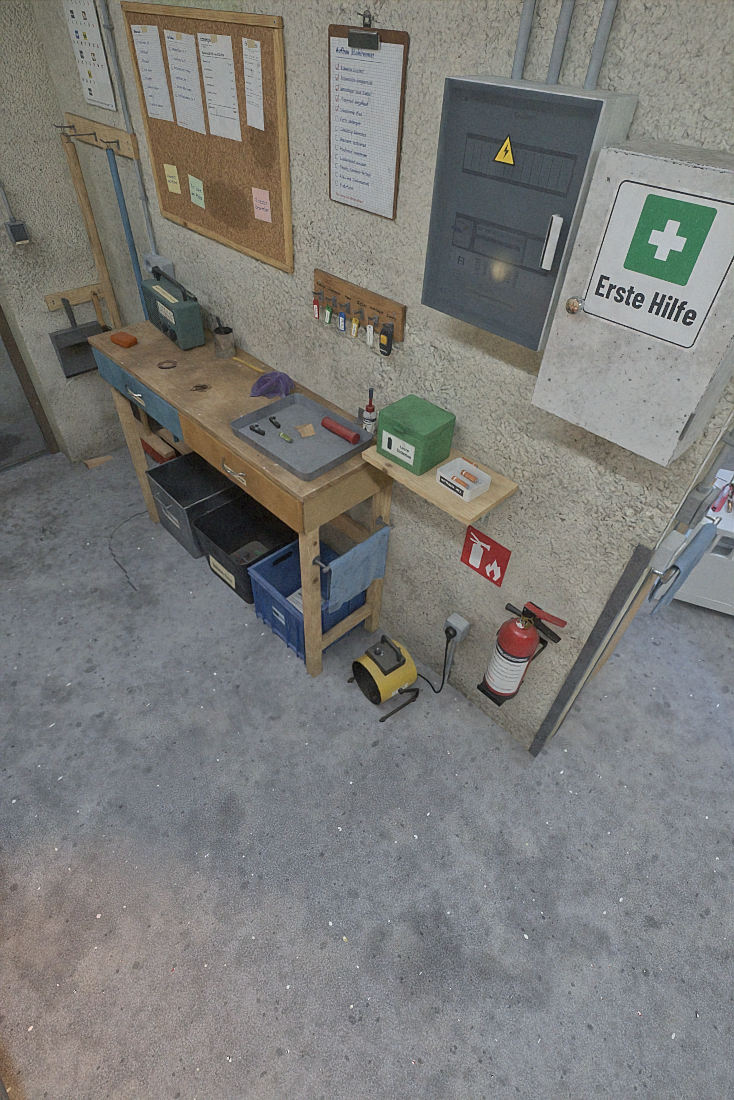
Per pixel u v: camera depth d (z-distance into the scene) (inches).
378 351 60.64
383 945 60.19
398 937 60.76
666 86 33.00
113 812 68.71
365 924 61.49
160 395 71.51
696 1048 55.23
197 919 61.21
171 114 65.90
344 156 51.33
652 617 94.03
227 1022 55.23
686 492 44.20
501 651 62.32
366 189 51.32
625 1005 57.39
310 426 65.41
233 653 85.72
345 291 58.98
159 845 66.29
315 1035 54.80
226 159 62.79
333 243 57.92
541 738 72.67
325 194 55.58
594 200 33.66
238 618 90.49
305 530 61.85
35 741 74.68
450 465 55.46
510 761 75.29
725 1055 54.94
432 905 63.02
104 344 79.62
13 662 83.09
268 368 76.50
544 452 51.46
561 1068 53.80
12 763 72.48
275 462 61.29
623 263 34.14
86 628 87.94
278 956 59.15
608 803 71.84
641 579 54.10
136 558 98.98
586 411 40.56
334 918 61.77
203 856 65.64
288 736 76.57
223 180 64.87
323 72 49.08
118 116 75.08
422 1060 53.82
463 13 38.90
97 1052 53.32
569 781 73.67
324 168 54.13
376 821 69.17
